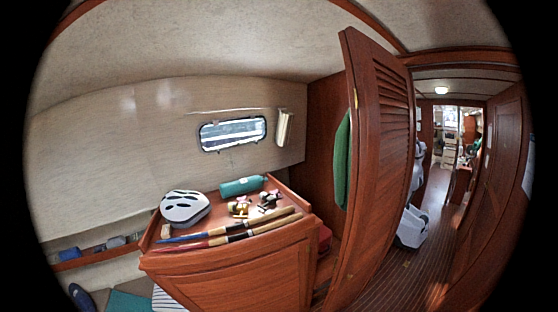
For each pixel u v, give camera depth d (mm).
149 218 762
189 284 299
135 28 141
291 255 460
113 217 386
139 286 427
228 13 234
